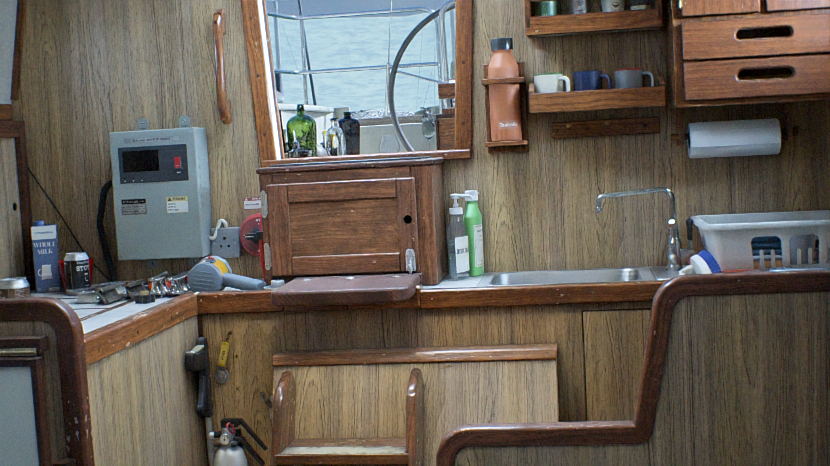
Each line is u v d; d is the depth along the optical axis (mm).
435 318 2676
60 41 3136
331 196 2793
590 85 2837
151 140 3015
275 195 2814
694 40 2655
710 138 2783
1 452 2058
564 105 2820
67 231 3181
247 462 2778
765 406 1896
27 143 3176
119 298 2805
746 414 1901
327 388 2631
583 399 2639
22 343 2052
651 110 2910
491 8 2950
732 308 1890
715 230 2608
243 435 2773
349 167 2794
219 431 2720
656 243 2937
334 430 2599
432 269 2789
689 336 1905
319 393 2630
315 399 2628
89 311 2651
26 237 3162
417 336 2686
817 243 2876
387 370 2621
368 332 2703
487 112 2963
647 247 2942
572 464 1954
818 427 1885
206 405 2733
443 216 2969
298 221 2817
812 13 2625
